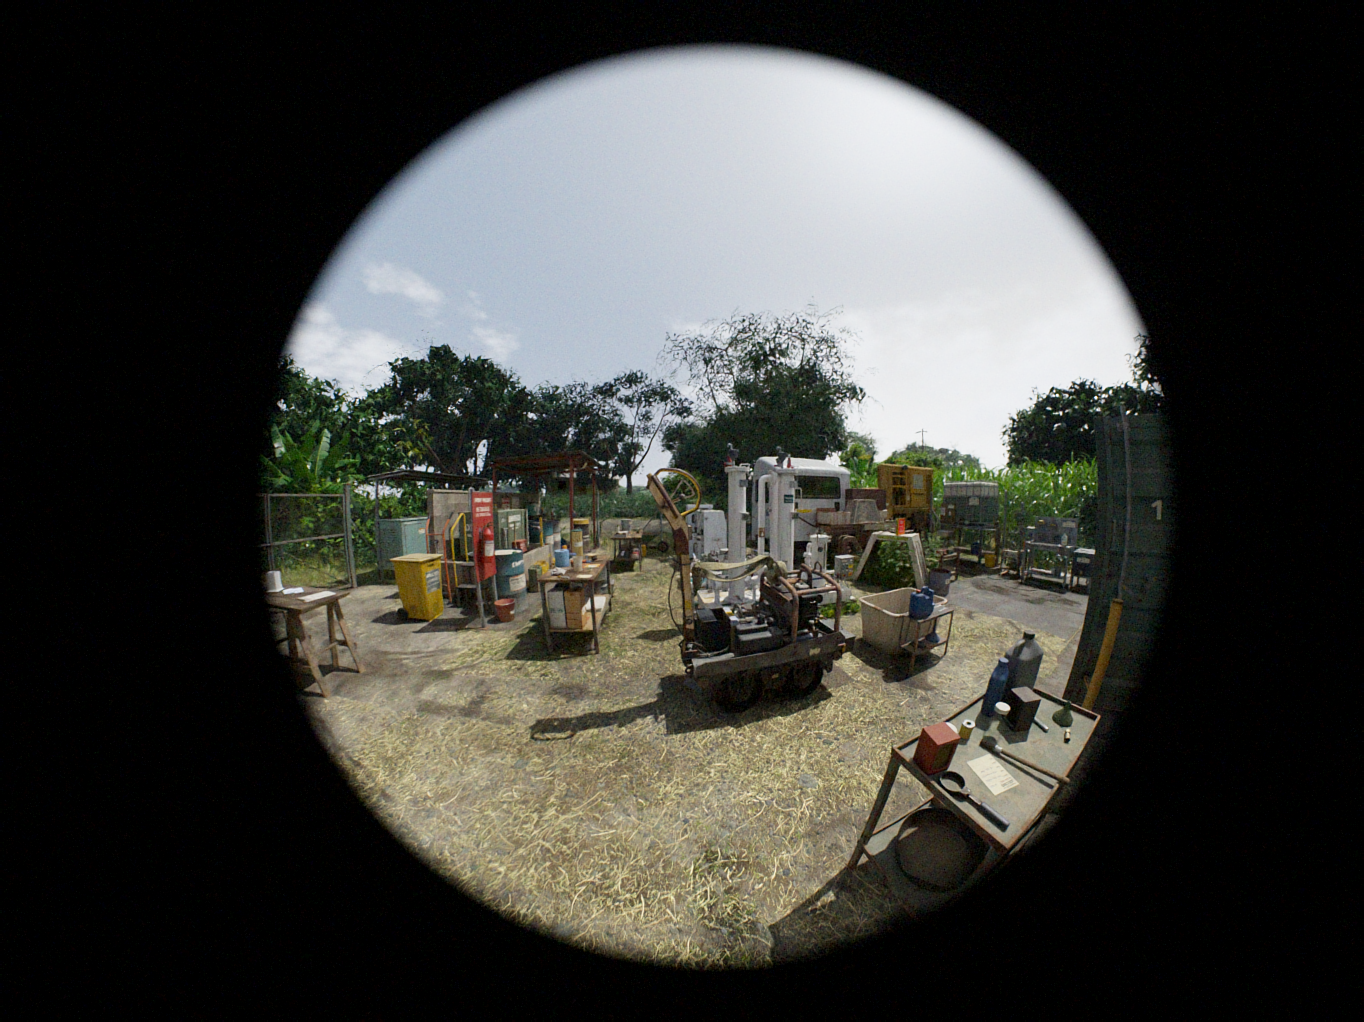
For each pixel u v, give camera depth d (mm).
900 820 755
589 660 2554
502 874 543
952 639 2617
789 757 1437
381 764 783
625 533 6689
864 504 6310
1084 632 1173
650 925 485
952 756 559
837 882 638
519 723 1544
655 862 775
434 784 847
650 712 1884
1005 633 2463
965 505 5746
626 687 2179
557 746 1417
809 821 979
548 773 1190
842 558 3889
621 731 1651
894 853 613
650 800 1126
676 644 3022
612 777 1252
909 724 1552
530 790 1042
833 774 1263
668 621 3644
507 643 2632
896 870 540
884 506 7178
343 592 1429
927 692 1852
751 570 2288
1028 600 3178
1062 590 3221
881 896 526
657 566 6808
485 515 3101
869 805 1008
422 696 1488
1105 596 1086
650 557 7863
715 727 1749
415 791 747
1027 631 769
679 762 1418
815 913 518
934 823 683
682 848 858
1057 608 2679
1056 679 1455
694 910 564
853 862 688
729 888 665
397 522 3784
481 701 1661
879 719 1668
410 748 998
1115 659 952
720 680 1836
